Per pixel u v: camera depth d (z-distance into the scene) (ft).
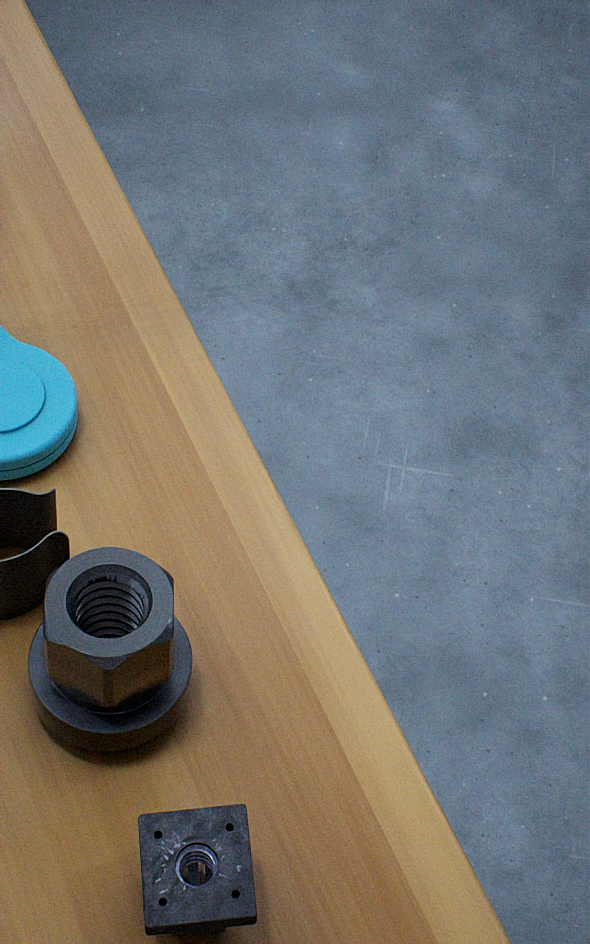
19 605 1.707
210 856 1.515
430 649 5.643
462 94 7.287
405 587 5.784
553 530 5.951
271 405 6.229
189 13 7.527
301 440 6.139
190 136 7.059
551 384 6.347
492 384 6.334
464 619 5.718
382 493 6.014
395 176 6.971
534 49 7.484
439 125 7.165
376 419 6.211
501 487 6.053
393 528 5.927
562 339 6.482
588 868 5.206
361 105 7.218
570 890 5.161
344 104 7.217
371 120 7.165
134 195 6.840
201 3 7.572
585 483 6.079
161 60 7.333
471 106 7.244
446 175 6.987
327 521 5.932
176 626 1.672
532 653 5.651
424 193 6.919
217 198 6.850
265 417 6.194
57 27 7.432
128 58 7.332
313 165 6.988
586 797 5.347
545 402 6.294
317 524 5.923
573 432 6.215
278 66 7.343
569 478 6.090
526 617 5.733
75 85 7.214
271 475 6.040
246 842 1.515
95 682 1.581
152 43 7.397
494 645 5.663
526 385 6.338
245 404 6.226
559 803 5.331
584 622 5.732
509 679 5.588
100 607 1.651
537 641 5.679
